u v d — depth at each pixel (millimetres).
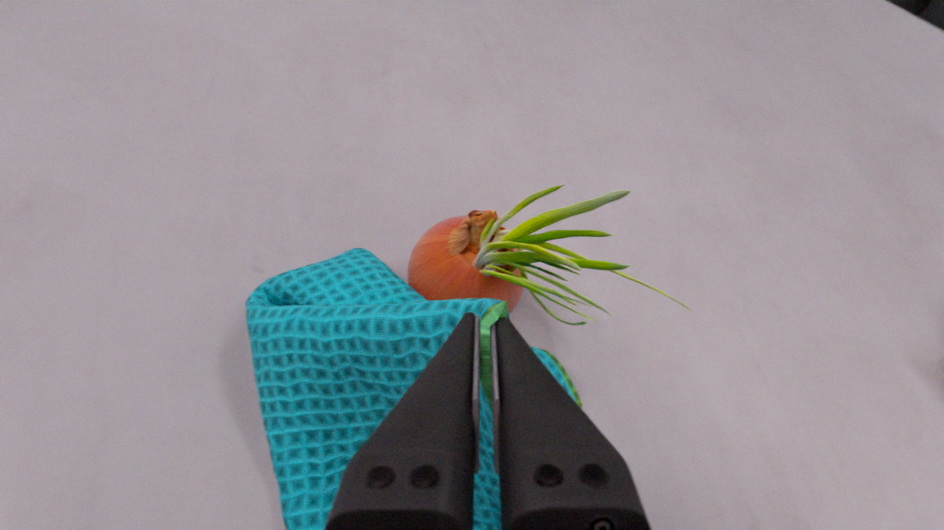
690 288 305
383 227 300
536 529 75
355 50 387
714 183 359
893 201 374
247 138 324
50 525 200
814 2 532
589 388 262
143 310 252
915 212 371
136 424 224
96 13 370
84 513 203
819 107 428
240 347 249
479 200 321
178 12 383
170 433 224
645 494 236
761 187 363
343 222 298
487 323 135
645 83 413
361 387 197
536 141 358
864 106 438
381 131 343
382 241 294
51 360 234
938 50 511
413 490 76
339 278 236
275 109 341
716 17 487
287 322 205
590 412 255
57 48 345
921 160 406
